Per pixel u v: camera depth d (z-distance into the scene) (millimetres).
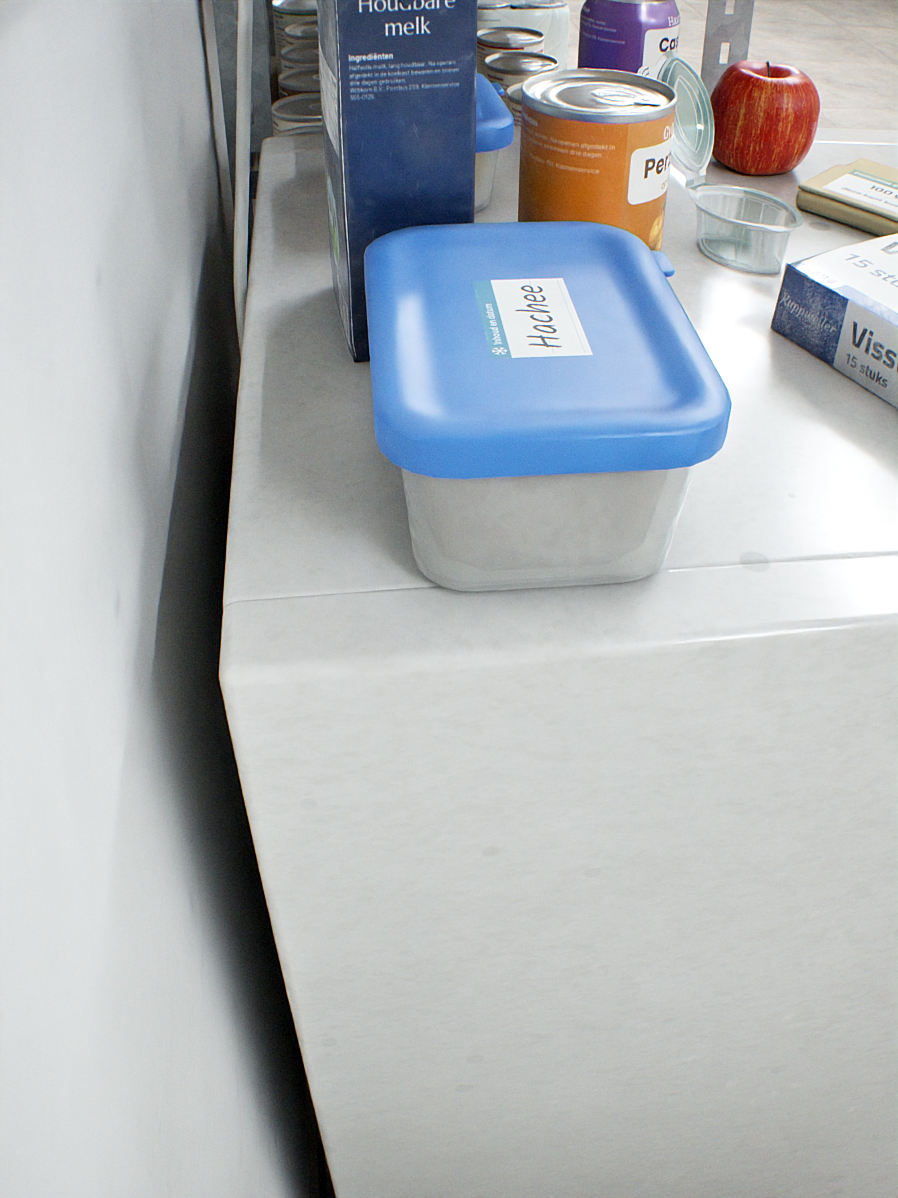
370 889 465
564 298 420
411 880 464
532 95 508
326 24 442
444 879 466
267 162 734
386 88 439
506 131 621
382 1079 589
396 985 521
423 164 464
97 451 389
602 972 535
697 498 447
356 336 515
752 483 456
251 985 708
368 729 399
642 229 524
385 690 386
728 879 492
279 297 578
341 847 443
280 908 468
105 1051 327
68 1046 289
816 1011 598
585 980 538
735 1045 614
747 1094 667
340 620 394
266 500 446
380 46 427
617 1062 608
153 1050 395
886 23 4600
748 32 783
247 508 442
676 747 425
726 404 362
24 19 302
